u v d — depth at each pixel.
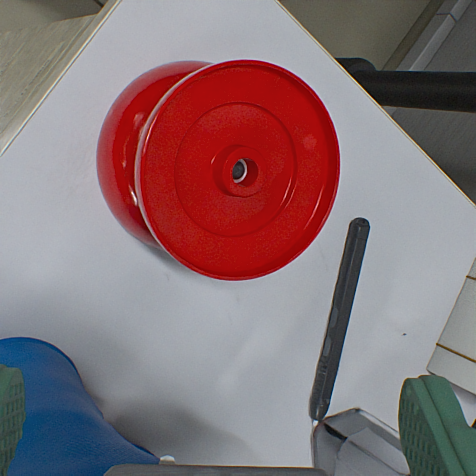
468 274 0.549
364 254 0.508
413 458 0.193
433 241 0.531
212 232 0.395
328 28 1.425
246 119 0.393
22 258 0.415
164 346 0.459
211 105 0.379
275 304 0.486
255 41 0.449
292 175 0.409
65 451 0.316
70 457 0.312
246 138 0.395
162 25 0.424
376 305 0.520
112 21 0.412
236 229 0.401
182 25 0.429
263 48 0.452
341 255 0.501
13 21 1.193
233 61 0.371
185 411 0.473
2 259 0.410
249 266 0.404
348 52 1.452
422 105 0.827
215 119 0.386
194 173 0.386
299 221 0.412
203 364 0.473
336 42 1.438
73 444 0.321
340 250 0.500
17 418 0.201
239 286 0.473
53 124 0.409
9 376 0.196
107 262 0.435
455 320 0.542
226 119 0.388
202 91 0.376
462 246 0.543
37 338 0.426
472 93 0.750
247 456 0.498
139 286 0.446
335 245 0.497
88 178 0.422
